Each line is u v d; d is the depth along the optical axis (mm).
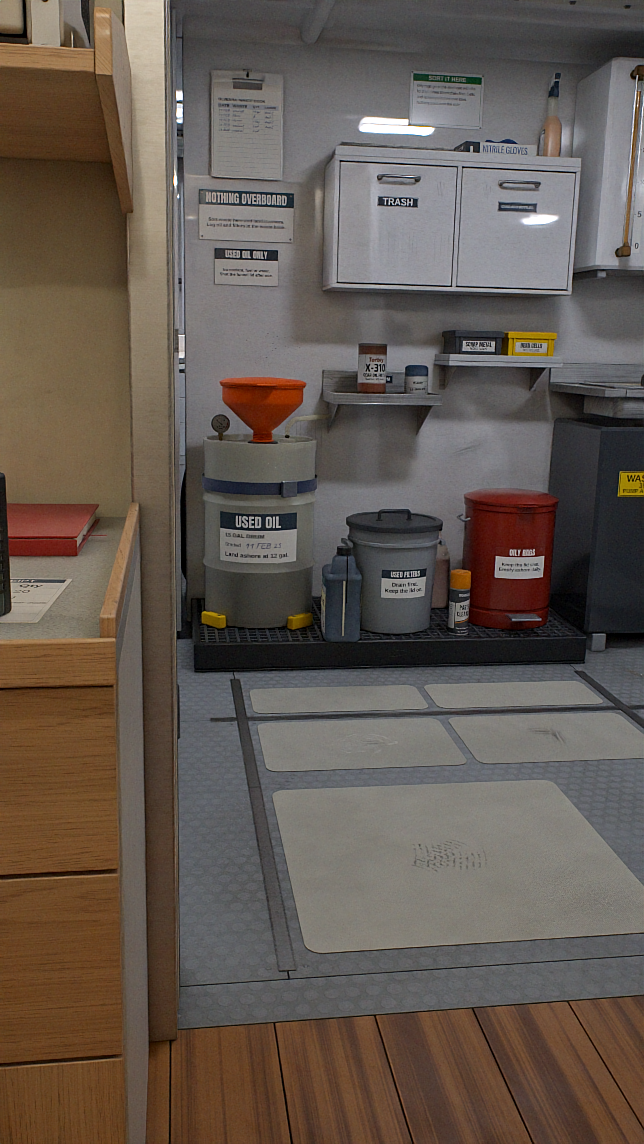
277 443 3135
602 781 2327
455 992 1551
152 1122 1279
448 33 3214
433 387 3518
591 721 2700
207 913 1750
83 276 1206
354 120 3283
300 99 3245
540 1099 1334
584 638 3186
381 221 3144
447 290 3222
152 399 1225
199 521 3505
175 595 1343
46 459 1247
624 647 3394
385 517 3253
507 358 3329
